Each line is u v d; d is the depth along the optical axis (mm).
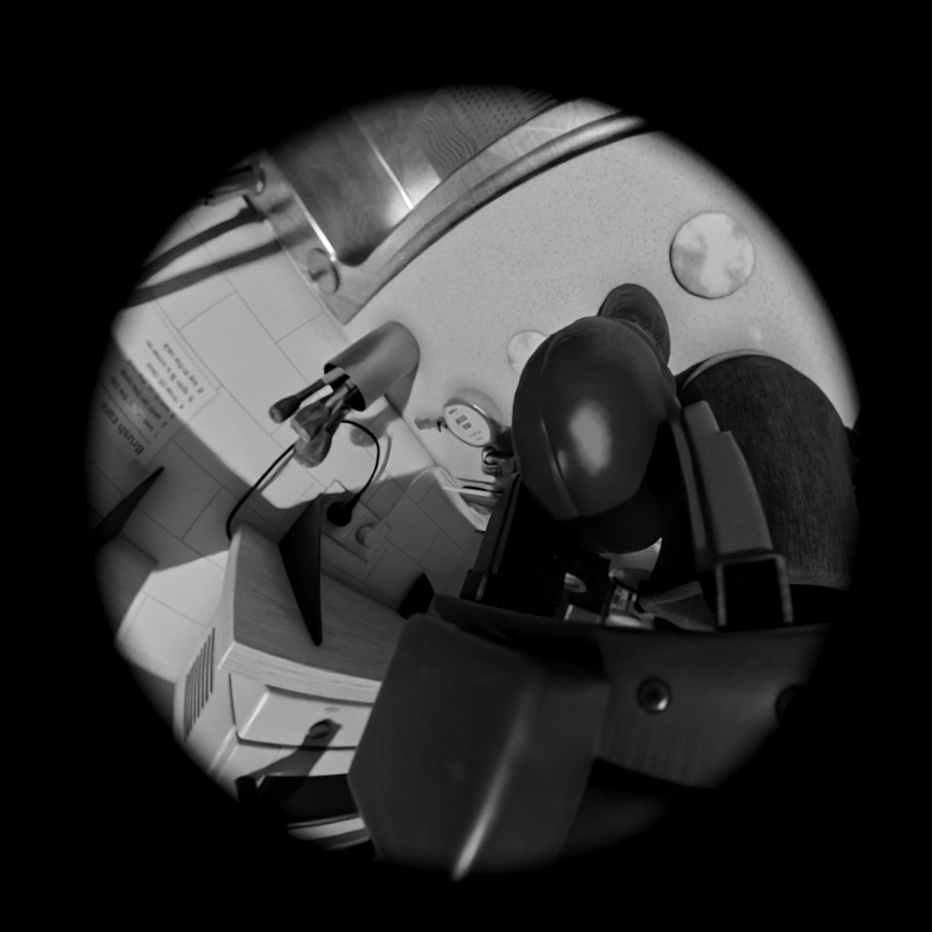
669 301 126
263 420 286
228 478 259
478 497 513
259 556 222
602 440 55
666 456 61
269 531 308
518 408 69
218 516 251
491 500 490
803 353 83
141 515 169
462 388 318
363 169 199
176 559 205
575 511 68
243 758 80
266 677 101
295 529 317
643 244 108
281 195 162
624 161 72
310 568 225
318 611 177
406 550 513
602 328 60
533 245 146
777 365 80
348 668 153
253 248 212
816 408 59
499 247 158
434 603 75
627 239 111
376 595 465
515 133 81
